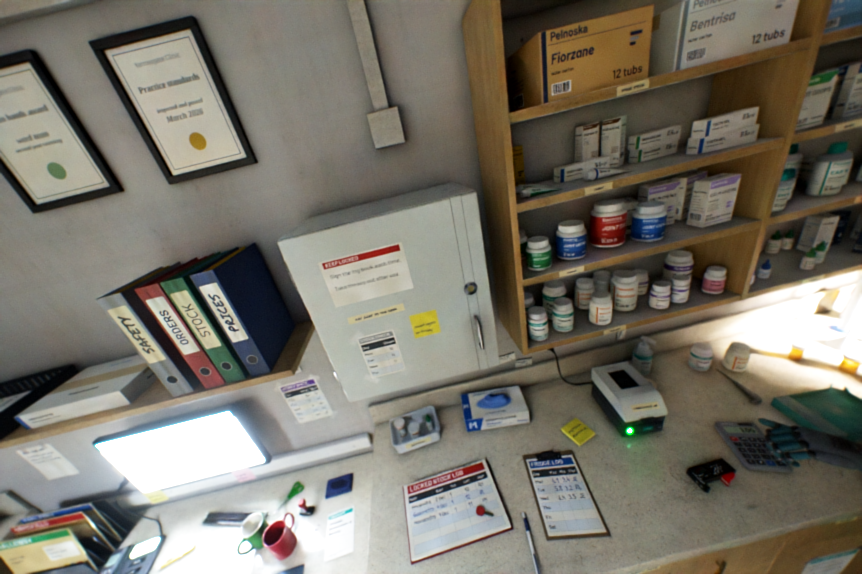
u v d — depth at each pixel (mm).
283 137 792
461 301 743
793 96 684
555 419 1071
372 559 818
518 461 967
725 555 753
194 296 684
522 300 826
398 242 663
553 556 739
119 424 1126
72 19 657
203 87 724
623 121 799
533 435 1035
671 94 841
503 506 859
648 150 823
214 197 835
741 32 634
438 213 646
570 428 1019
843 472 758
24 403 850
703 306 906
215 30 689
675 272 970
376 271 686
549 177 902
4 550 1078
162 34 675
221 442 1082
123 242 859
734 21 625
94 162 758
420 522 862
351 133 805
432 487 943
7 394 998
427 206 637
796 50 638
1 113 705
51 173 765
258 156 805
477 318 750
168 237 867
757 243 829
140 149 770
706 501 768
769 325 1235
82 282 894
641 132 876
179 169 791
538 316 886
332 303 708
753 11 619
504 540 790
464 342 797
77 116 728
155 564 1099
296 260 656
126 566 1091
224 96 730
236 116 752
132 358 955
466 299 742
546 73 622
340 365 785
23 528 1120
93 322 949
